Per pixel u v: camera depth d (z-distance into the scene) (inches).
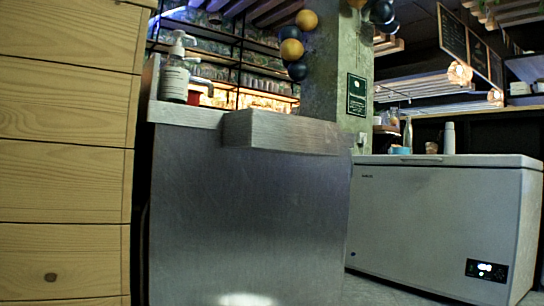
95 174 23.02
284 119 27.34
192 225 27.81
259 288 31.82
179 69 28.82
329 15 103.14
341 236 38.59
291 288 34.20
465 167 66.11
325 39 104.16
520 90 86.25
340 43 99.65
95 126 22.99
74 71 21.94
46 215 20.84
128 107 24.52
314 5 109.53
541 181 67.92
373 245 84.22
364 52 106.51
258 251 31.75
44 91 20.71
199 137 28.20
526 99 85.81
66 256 21.58
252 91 190.57
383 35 203.40
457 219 66.16
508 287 55.08
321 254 36.70
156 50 162.29
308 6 112.17
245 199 30.91
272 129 26.64
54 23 20.83
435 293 68.20
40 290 20.28
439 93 322.86
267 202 32.36
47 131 20.92
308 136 28.87
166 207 26.48
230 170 29.98
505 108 80.38
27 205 20.06
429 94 332.64
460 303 66.27
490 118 84.18
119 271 23.91
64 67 21.49
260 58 201.75
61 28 21.17
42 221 20.66
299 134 28.28
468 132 89.62
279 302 33.28
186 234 27.48
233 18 190.19
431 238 70.87
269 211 32.50
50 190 21.06
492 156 60.68
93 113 22.88
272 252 32.73
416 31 212.33
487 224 60.50
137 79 24.82
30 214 20.16
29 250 20.01
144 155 32.27
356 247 88.83
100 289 22.96
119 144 24.09
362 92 105.02
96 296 22.75
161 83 28.66
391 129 108.45
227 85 174.97
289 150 27.69
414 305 66.69
